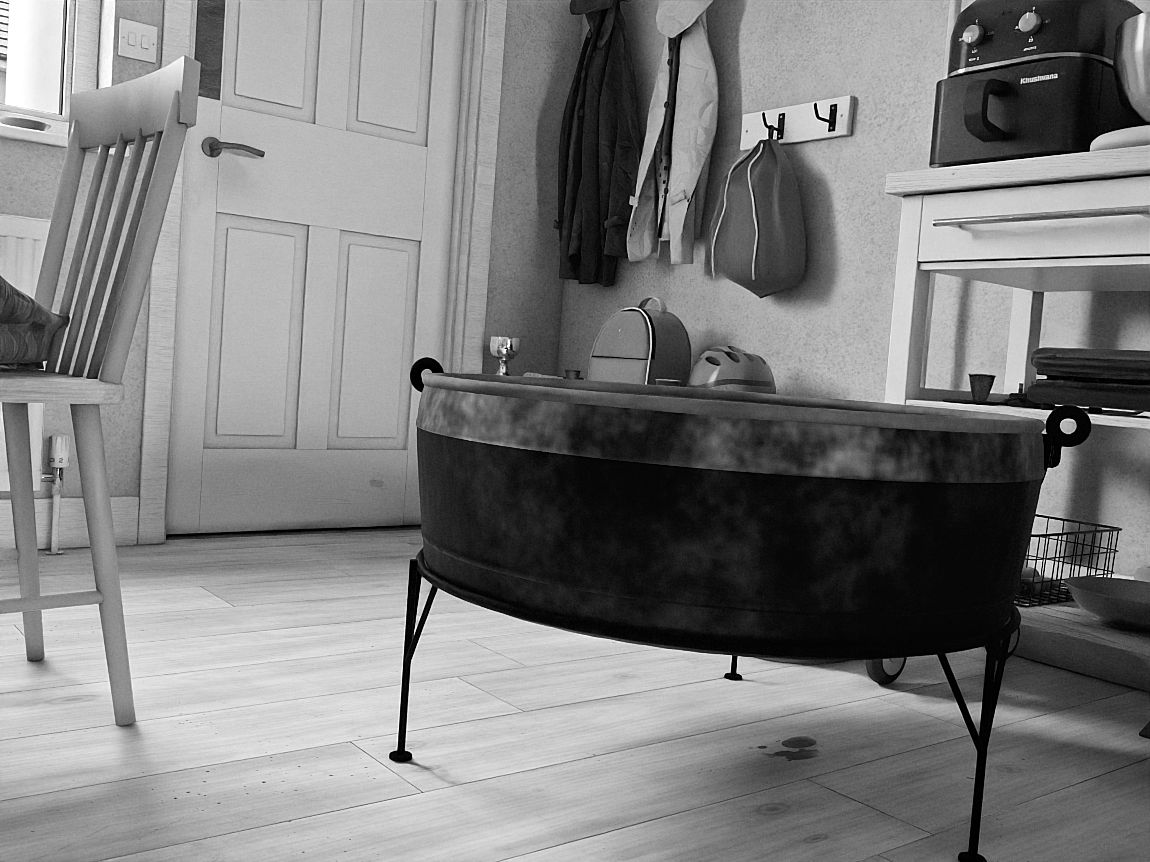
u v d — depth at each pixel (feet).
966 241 5.798
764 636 3.636
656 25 10.185
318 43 9.687
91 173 8.373
